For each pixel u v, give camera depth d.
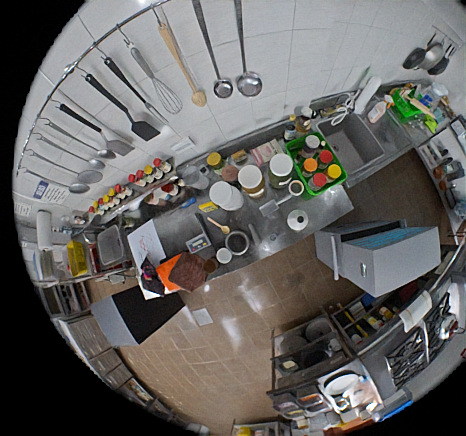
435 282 0.679
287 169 0.656
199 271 0.700
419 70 0.999
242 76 0.487
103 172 0.484
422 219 1.668
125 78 0.242
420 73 1.064
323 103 1.006
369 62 0.758
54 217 0.365
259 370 1.101
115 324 0.544
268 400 0.872
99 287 1.256
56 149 0.215
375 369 0.476
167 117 0.489
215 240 0.779
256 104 0.679
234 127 0.765
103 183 0.533
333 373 0.507
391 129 1.033
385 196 1.771
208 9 0.227
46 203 0.269
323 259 1.282
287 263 1.549
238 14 0.248
